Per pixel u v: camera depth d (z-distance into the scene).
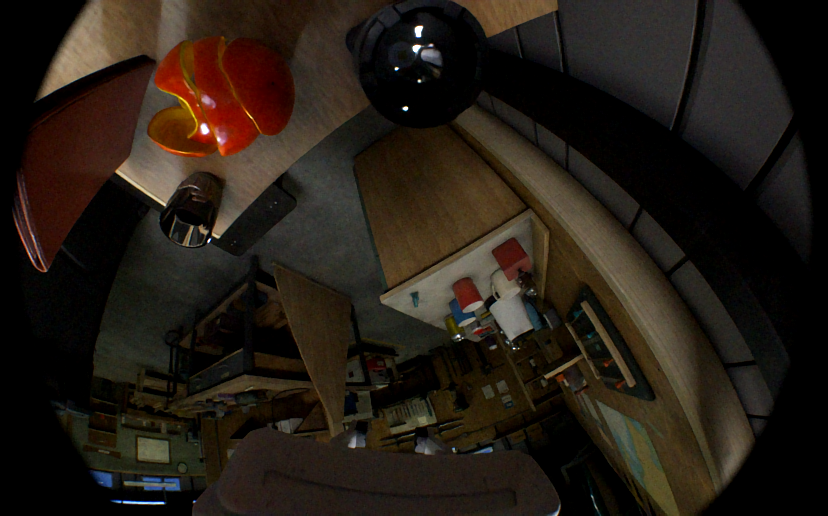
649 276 0.326
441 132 1.023
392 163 1.070
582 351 0.702
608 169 0.246
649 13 0.116
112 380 2.374
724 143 0.118
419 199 0.877
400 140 1.139
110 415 1.896
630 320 0.345
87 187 0.073
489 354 5.037
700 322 0.232
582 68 0.272
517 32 0.354
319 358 1.496
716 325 0.193
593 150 0.256
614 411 0.624
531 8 0.150
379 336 3.448
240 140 0.113
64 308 0.303
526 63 0.375
